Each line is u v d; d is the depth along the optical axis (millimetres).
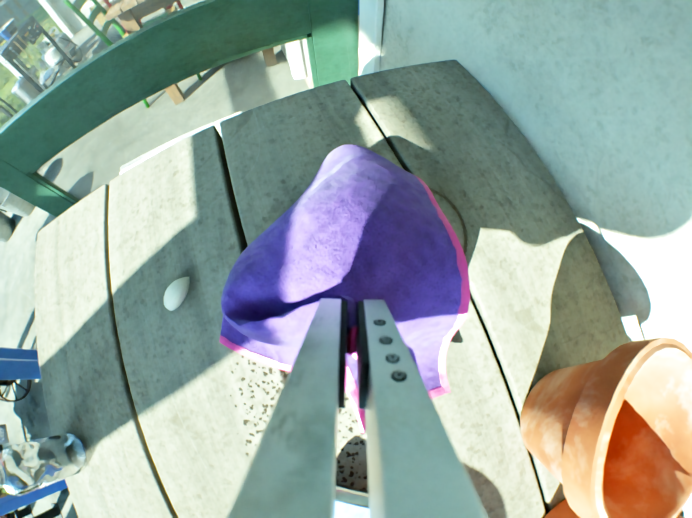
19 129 304
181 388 175
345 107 240
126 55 323
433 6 255
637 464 90
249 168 224
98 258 207
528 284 188
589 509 66
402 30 352
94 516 135
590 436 79
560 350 172
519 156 221
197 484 153
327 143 228
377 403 53
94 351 182
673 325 129
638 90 109
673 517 54
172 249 206
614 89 126
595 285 184
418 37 328
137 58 340
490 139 227
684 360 78
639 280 158
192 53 385
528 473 146
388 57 430
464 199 209
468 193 211
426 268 114
